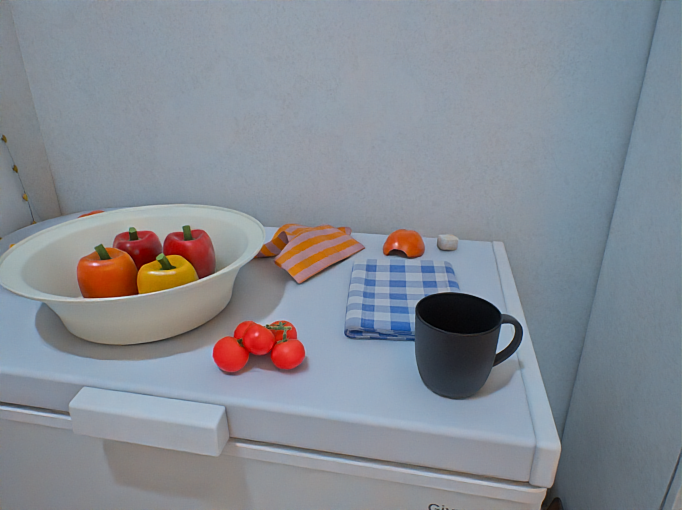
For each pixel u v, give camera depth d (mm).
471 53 880
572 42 841
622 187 887
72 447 616
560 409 1133
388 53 907
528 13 838
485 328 548
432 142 955
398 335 628
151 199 1133
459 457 495
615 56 837
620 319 851
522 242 997
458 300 563
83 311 575
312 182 1037
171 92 1022
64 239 740
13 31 1032
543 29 842
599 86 859
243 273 824
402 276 776
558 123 896
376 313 663
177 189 1109
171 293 555
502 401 524
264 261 870
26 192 1026
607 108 870
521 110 900
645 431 725
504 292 756
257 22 933
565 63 856
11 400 601
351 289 733
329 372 572
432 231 1026
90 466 624
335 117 974
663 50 761
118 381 560
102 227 790
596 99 868
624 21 815
